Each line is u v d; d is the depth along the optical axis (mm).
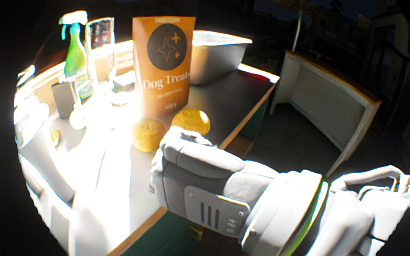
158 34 258
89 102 331
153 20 240
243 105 436
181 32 296
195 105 399
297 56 1548
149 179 205
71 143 204
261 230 55
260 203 66
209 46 399
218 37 739
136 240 143
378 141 1978
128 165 215
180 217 264
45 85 221
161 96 315
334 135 1471
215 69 520
